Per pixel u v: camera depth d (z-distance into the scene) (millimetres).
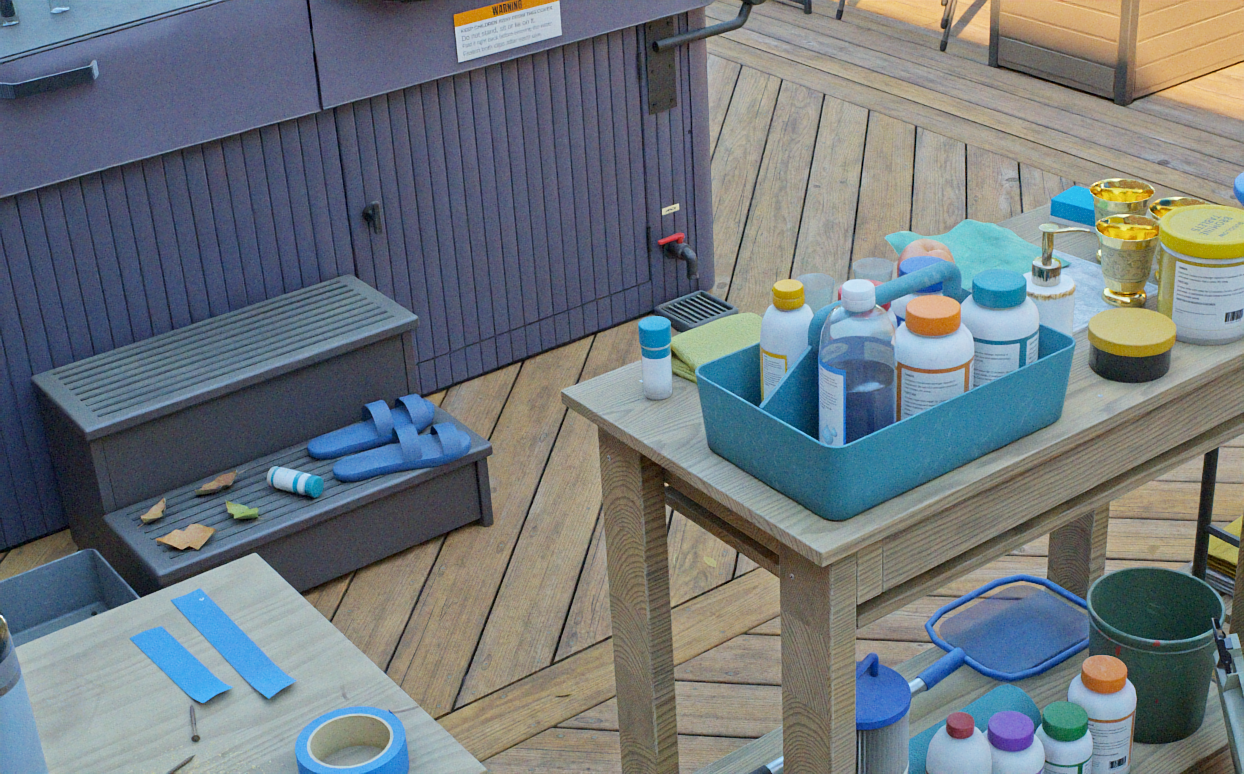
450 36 3832
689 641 3302
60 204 3499
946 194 5047
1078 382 2248
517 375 4270
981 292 2084
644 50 4183
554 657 3309
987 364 2099
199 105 3557
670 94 4265
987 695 2671
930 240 2458
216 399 3507
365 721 1795
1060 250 2590
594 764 3019
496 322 4209
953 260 2449
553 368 4270
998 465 2088
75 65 3383
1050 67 5749
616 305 4402
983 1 6591
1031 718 2638
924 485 2059
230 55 3559
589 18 4022
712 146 5474
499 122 4020
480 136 4004
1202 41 5671
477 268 4124
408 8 3750
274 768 1787
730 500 2067
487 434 4013
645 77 4212
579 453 3917
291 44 3628
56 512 3723
